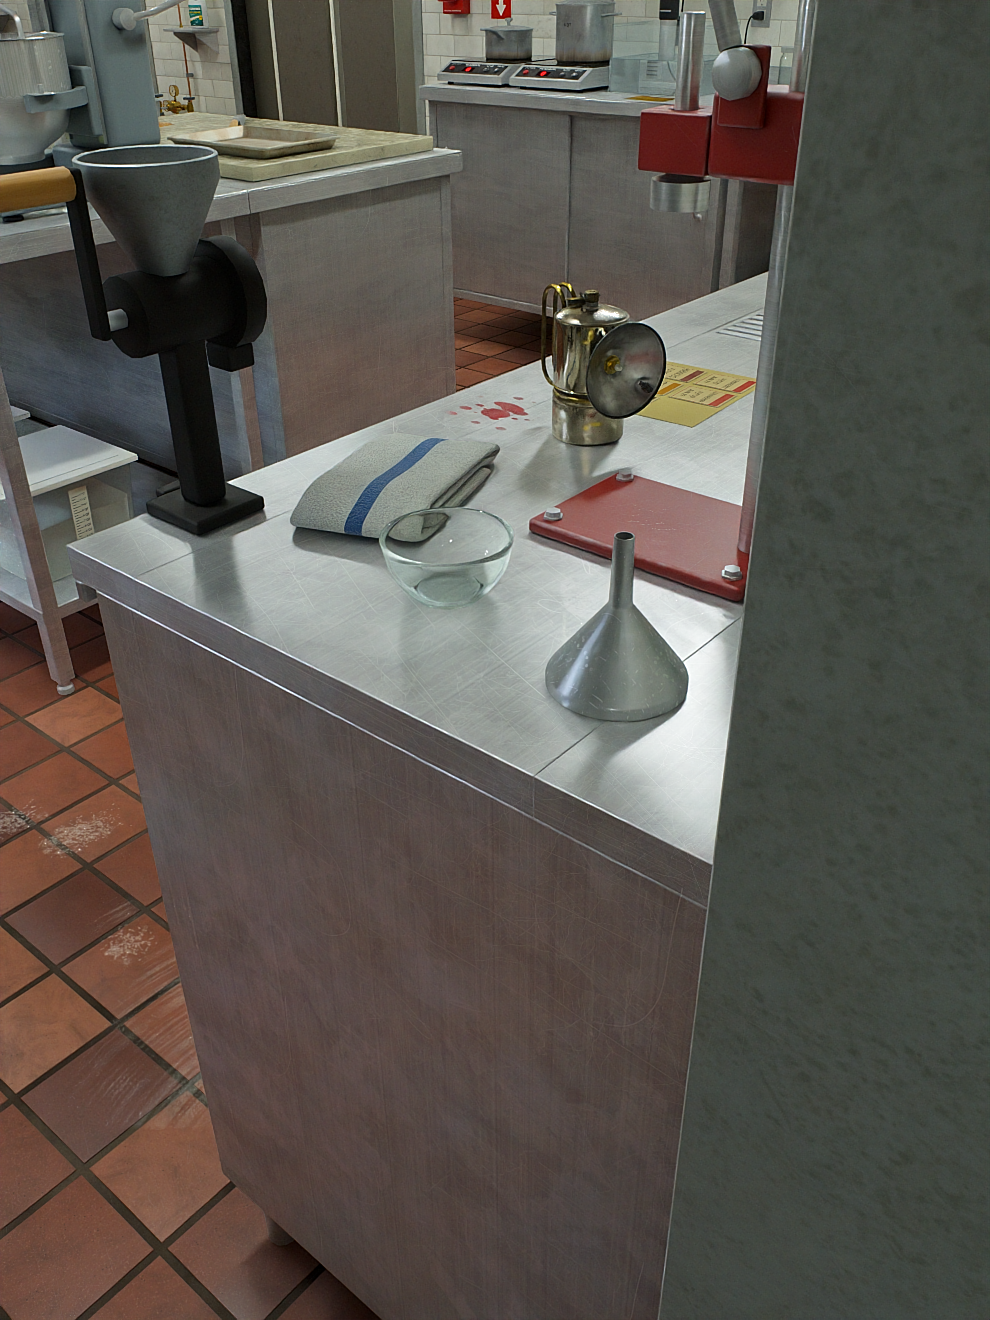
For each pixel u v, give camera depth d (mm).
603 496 935
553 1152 792
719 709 691
